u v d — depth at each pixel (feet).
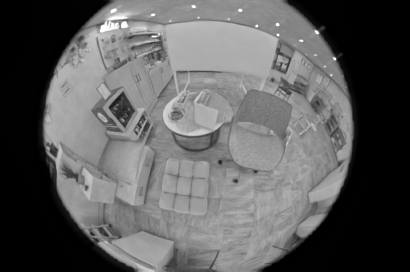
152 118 6.014
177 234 2.080
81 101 1.753
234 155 2.537
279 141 2.519
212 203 3.017
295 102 7.576
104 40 1.398
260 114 2.656
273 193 2.844
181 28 2.382
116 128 3.180
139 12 1.623
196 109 2.793
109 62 2.680
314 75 5.669
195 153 4.455
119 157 2.720
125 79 3.445
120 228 1.582
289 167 3.453
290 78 9.225
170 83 9.242
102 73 2.582
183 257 1.143
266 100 2.302
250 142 2.779
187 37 2.758
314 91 6.426
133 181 2.465
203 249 1.541
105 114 2.423
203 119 2.997
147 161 3.512
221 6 2.275
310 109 7.056
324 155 2.886
